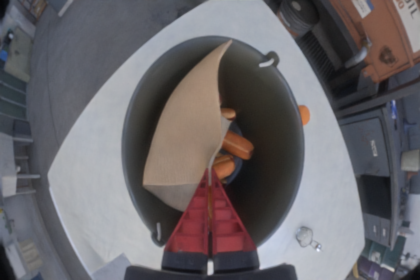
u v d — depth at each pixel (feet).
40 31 3.737
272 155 0.971
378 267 1.979
